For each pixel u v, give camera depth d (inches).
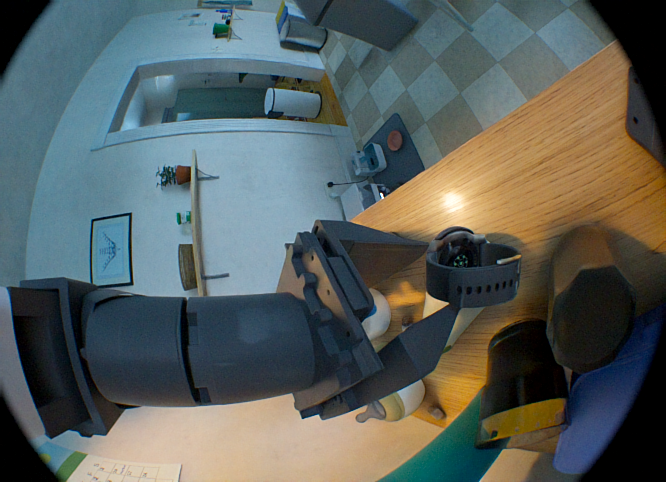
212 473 7.68
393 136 53.03
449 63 32.40
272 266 48.64
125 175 38.29
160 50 49.57
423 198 10.53
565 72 11.20
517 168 5.75
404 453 8.58
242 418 16.35
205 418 15.77
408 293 12.17
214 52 58.87
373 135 60.42
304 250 4.38
